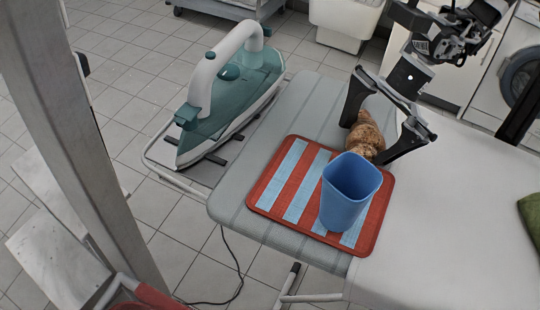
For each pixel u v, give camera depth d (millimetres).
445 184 565
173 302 472
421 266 466
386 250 480
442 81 1899
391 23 2440
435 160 599
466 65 1768
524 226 518
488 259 476
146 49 2219
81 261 1036
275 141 597
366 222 503
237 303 1250
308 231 487
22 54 311
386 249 481
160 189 1544
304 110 652
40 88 350
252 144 588
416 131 489
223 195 520
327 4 2090
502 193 562
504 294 438
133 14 2515
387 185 550
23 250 1021
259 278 1324
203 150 576
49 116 379
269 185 532
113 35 2314
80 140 446
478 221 521
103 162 510
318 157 575
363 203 422
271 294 1285
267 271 1345
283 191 527
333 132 622
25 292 1146
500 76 1701
